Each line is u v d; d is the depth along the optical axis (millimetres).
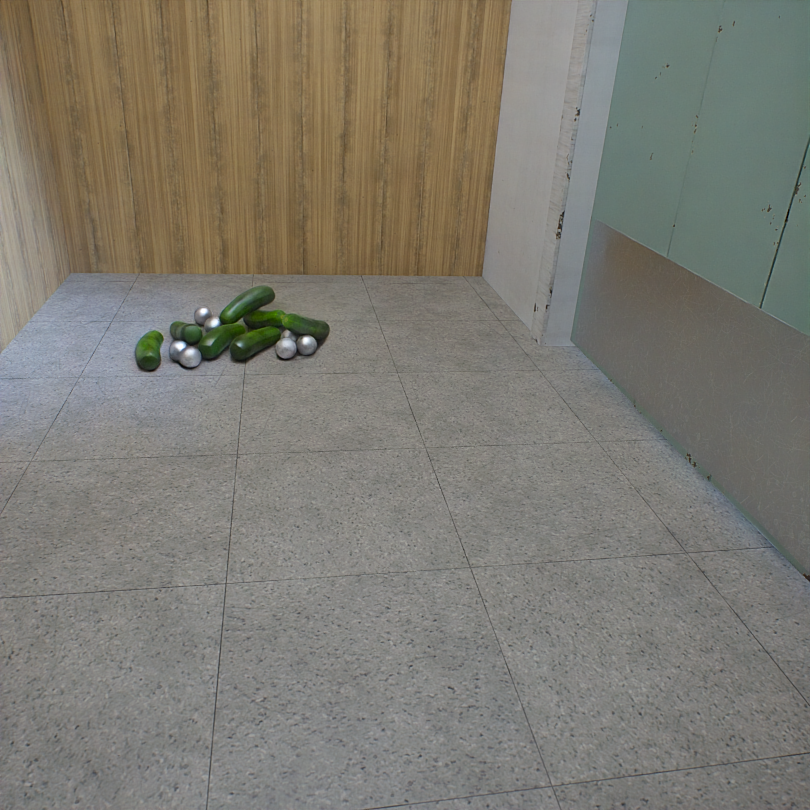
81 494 998
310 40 1749
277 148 1849
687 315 1144
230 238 1933
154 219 1877
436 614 827
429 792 627
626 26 1321
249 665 743
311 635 786
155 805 601
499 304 1878
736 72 1009
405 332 1649
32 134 1622
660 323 1226
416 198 1970
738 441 1023
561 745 678
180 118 1779
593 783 644
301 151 1864
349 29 1753
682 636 819
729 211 1033
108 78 1712
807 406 886
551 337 1617
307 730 677
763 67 953
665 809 626
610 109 1393
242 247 1949
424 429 1231
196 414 1230
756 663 788
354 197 1940
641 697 736
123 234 1881
